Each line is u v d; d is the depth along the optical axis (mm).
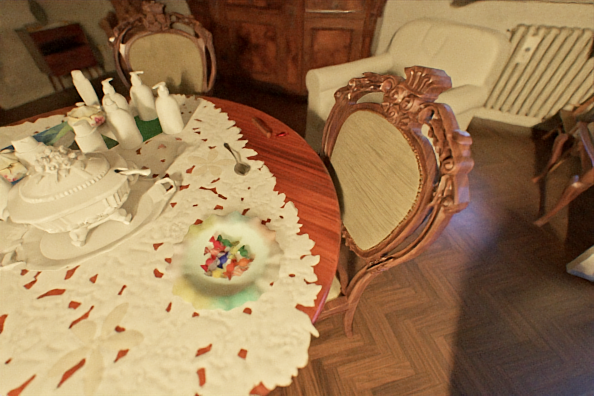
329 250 615
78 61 3080
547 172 1800
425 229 585
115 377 446
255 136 967
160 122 972
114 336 492
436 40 1781
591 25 1887
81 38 3099
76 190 545
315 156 872
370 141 749
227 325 501
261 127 970
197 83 1554
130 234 642
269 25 2539
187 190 771
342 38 2392
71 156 557
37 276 586
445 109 567
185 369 451
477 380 1068
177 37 1438
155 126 1033
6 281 579
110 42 1391
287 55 2614
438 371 1092
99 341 487
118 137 894
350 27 2317
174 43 1444
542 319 1227
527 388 1047
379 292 1339
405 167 639
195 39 1452
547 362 1107
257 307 524
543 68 2028
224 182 792
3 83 2855
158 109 922
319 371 1104
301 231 656
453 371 1091
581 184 1358
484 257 1462
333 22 2324
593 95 1981
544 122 2323
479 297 1305
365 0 2169
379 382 1071
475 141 2254
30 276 586
